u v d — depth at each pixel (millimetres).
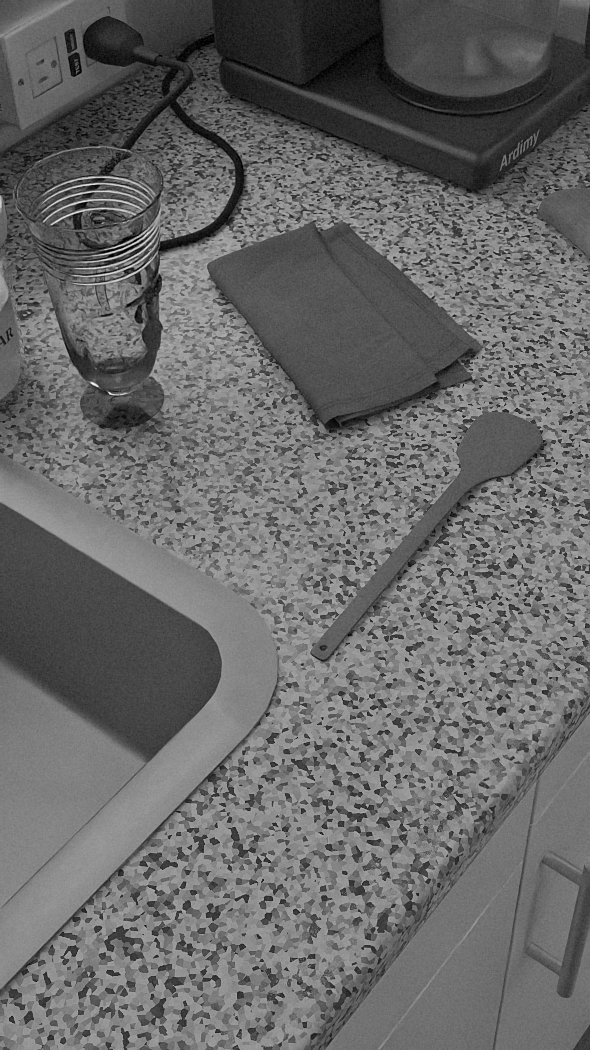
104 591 773
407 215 974
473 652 714
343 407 827
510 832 801
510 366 863
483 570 751
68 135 1056
